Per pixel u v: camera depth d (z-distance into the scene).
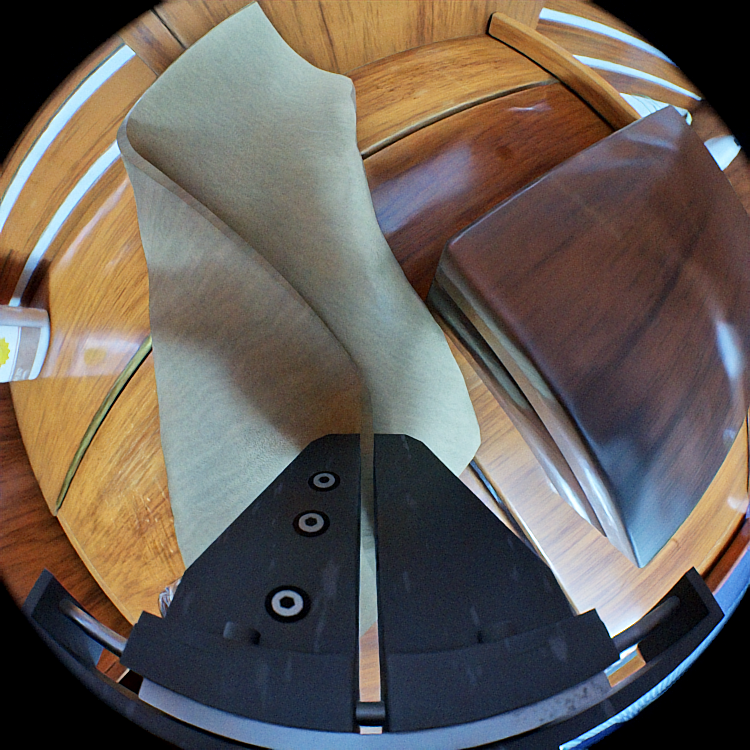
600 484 0.055
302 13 0.059
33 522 0.124
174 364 0.089
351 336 0.099
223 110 0.083
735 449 0.100
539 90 0.106
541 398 0.062
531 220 0.052
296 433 0.105
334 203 0.088
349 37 0.086
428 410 0.104
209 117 0.082
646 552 0.051
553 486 0.116
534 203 0.051
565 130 0.107
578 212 0.051
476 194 0.114
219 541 0.052
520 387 0.073
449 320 0.094
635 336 0.051
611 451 0.052
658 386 0.050
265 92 0.087
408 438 0.095
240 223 0.107
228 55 0.062
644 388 0.051
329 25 0.073
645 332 0.050
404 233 0.117
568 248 0.051
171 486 0.087
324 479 0.074
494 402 0.117
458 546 0.054
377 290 0.092
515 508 0.118
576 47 0.113
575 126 0.106
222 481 0.092
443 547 0.054
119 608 0.151
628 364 0.051
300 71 0.086
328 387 0.102
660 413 0.050
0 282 0.094
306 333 0.089
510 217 0.052
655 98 0.159
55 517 0.159
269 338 0.088
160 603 0.076
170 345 0.086
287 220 0.099
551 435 0.073
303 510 0.064
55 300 0.140
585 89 0.091
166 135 0.072
